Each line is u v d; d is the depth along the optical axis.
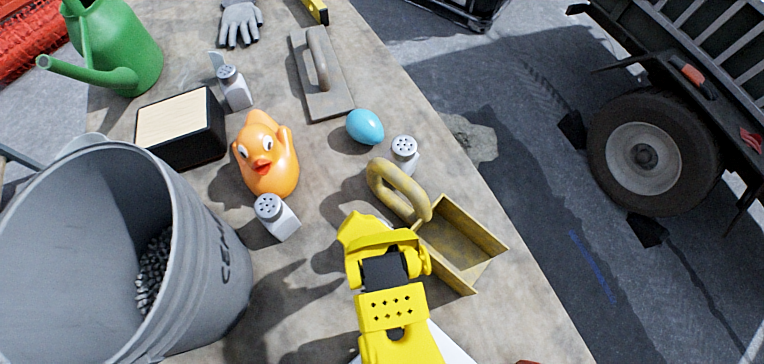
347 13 0.720
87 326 0.274
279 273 0.443
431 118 0.591
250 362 0.381
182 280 0.232
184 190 0.269
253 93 0.584
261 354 0.388
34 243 0.242
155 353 0.223
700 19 0.901
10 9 1.615
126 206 0.351
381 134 0.520
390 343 0.201
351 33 0.684
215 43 0.645
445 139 0.573
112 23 0.440
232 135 0.538
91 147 0.256
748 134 0.793
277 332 0.405
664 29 1.041
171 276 0.221
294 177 0.480
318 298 0.433
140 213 0.379
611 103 1.236
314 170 0.522
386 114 0.585
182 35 0.654
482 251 0.482
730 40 0.841
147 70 0.545
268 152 0.416
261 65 0.620
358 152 0.544
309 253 0.461
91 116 0.529
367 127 0.505
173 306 0.221
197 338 0.304
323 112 0.559
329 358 0.397
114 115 0.535
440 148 0.563
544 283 0.471
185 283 0.243
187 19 0.683
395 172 0.406
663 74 1.276
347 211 0.496
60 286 0.265
